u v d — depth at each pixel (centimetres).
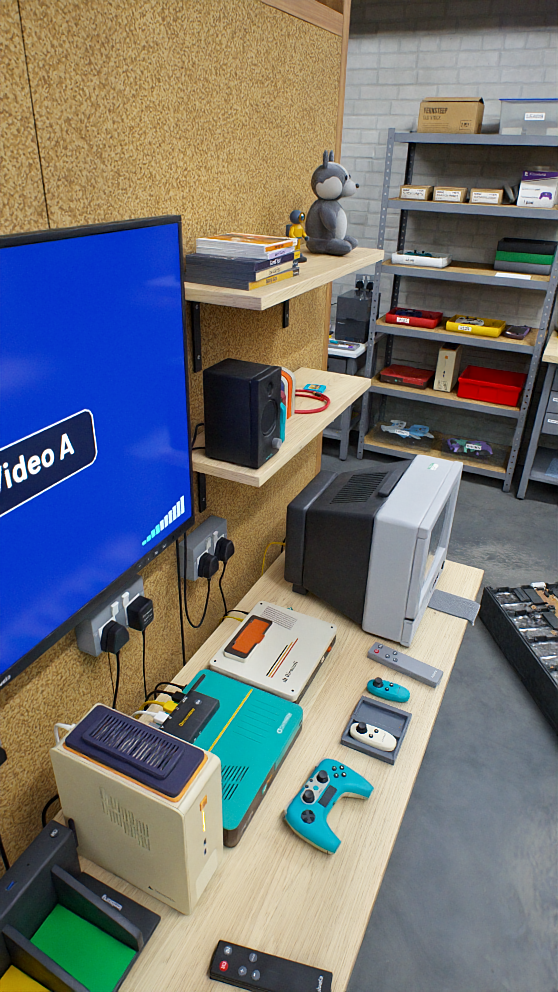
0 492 76.5
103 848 100.0
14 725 102.8
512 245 343.1
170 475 110.8
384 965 158.8
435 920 168.5
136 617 116.5
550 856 184.8
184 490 116.4
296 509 156.0
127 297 89.4
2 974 88.6
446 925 167.5
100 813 95.2
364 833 110.1
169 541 115.5
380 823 111.8
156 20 95.0
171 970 91.0
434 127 327.6
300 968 90.0
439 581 175.4
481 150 352.1
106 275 84.5
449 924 167.7
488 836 189.6
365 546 145.1
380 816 113.0
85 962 90.1
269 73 127.2
